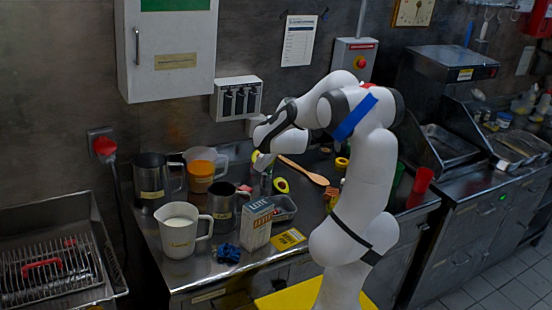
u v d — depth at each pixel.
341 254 0.991
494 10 2.310
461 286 2.600
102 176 1.556
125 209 1.604
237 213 1.481
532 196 2.372
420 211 1.736
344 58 1.797
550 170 2.255
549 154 2.334
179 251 1.286
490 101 2.740
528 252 2.963
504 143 2.317
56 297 1.205
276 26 1.628
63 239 1.414
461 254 2.189
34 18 1.173
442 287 2.291
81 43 1.284
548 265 2.857
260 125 1.287
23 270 1.133
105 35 1.311
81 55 1.302
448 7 2.091
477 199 1.874
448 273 2.229
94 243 1.303
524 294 2.586
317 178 1.799
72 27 1.245
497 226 2.283
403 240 1.842
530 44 2.712
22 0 1.131
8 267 1.270
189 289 1.225
